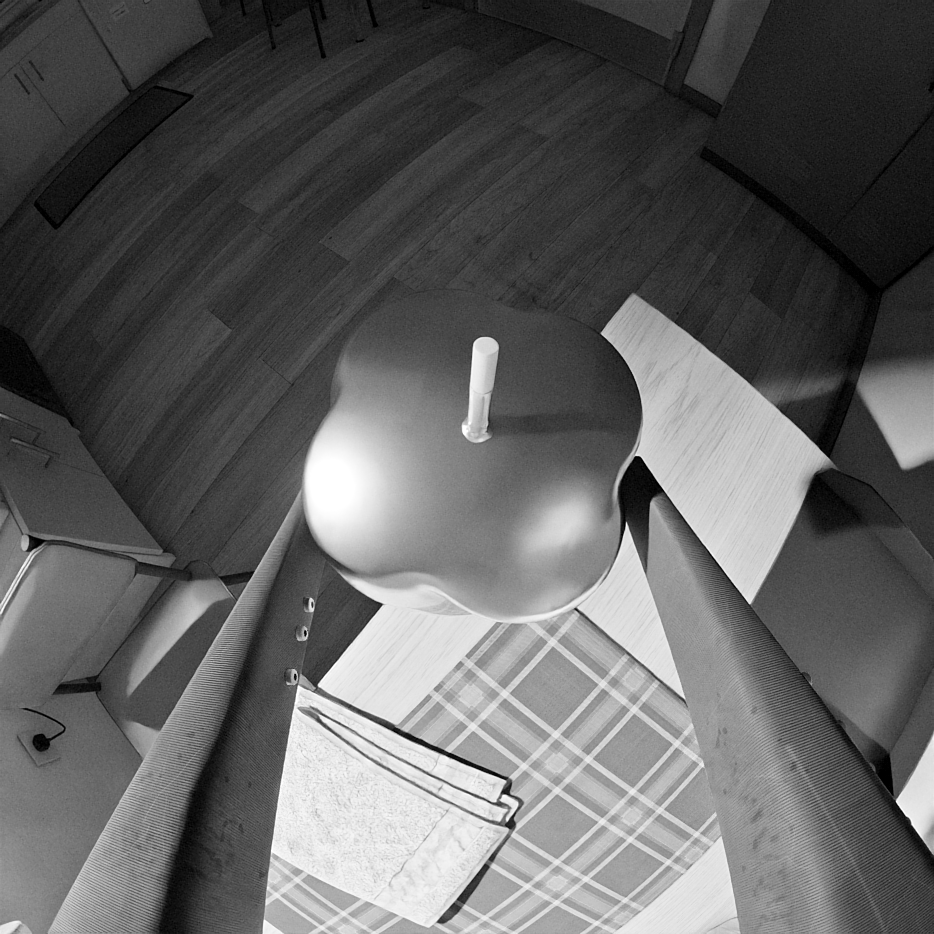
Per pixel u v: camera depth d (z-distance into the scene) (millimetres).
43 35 865
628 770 388
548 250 1332
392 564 79
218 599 697
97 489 1014
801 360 1266
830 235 1254
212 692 55
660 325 479
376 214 1366
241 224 1375
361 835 361
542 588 80
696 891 353
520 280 1311
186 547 1168
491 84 1509
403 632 421
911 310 982
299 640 79
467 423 75
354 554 81
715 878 356
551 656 412
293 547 82
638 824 374
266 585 73
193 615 682
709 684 59
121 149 1513
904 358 933
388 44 1594
